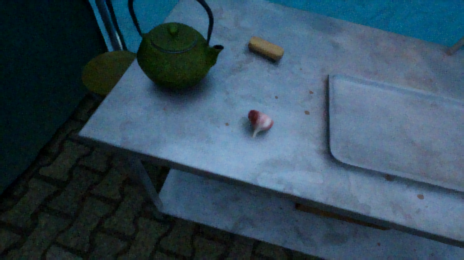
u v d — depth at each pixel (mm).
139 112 492
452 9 945
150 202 861
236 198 1039
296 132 512
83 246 1025
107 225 1080
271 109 539
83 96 1402
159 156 444
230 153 465
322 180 457
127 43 1501
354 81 611
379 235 1025
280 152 480
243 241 1112
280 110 541
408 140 534
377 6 1015
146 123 480
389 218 431
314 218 1032
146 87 531
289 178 451
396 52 723
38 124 1140
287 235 980
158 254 1042
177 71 457
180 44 455
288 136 504
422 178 461
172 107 509
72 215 1087
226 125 500
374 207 439
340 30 753
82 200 1128
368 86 612
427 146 531
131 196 1163
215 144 472
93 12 1280
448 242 444
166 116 495
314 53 672
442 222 439
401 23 1040
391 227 450
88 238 1046
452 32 1014
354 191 452
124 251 1035
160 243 1067
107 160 1251
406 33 1068
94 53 1383
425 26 1022
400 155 508
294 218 1021
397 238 1027
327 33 735
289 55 654
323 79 616
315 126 527
